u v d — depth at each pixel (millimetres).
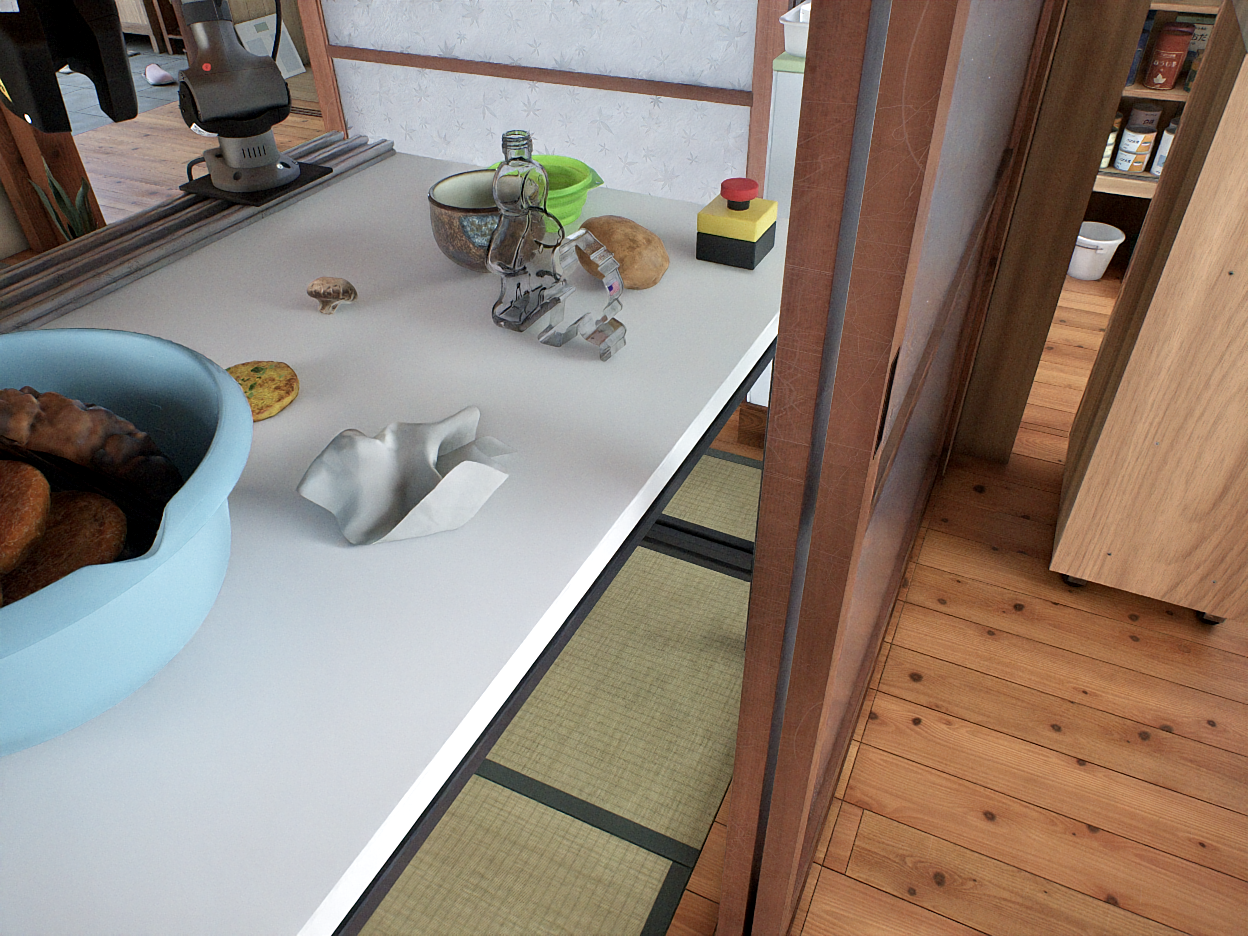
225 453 495
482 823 1260
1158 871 1191
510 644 555
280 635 563
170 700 525
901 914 1151
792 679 731
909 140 458
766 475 624
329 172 1162
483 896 1178
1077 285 2538
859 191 526
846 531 620
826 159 483
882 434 606
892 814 1262
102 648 461
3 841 456
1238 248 1167
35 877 441
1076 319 2382
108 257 981
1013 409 1814
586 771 1324
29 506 511
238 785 480
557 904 1168
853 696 1314
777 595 686
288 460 708
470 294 931
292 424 748
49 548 532
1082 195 1539
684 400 767
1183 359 1274
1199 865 1197
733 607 1579
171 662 547
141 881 438
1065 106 1476
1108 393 1445
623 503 660
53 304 894
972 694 1423
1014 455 1916
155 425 620
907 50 435
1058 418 2022
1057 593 1594
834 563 641
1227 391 1273
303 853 449
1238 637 1508
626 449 713
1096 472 1427
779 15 1568
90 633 449
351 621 572
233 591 595
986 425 1860
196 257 1014
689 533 1418
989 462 1898
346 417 755
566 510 655
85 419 535
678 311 895
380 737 502
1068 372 2175
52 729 470
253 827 460
